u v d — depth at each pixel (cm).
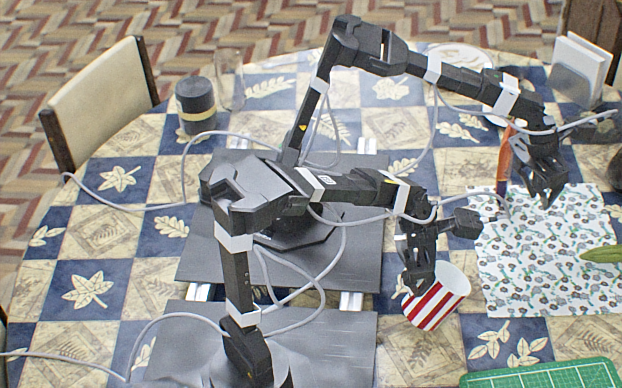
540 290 151.2
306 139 186.3
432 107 193.2
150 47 355.3
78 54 353.7
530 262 156.4
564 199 168.6
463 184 173.3
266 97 198.6
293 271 151.0
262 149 177.1
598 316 146.4
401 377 138.7
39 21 375.4
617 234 160.9
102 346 145.9
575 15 309.4
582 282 152.2
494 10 366.8
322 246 155.4
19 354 144.6
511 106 136.9
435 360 141.0
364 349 137.6
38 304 153.6
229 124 191.4
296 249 154.9
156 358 137.9
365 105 194.8
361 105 194.8
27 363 143.8
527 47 344.2
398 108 193.4
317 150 183.3
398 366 140.4
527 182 151.9
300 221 156.0
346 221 160.0
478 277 154.3
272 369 122.1
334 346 138.3
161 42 358.0
